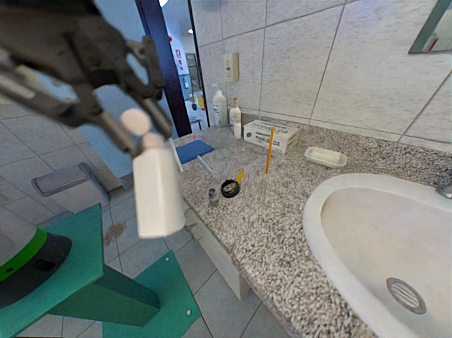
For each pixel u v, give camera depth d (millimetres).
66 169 1176
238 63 657
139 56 137
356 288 199
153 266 937
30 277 300
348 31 367
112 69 118
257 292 254
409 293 293
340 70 412
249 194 382
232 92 767
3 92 86
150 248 1047
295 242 272
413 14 292
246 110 752
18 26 92
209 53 763
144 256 1004
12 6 92
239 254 261
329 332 179
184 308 760
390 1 305
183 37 7226
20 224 298
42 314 273
